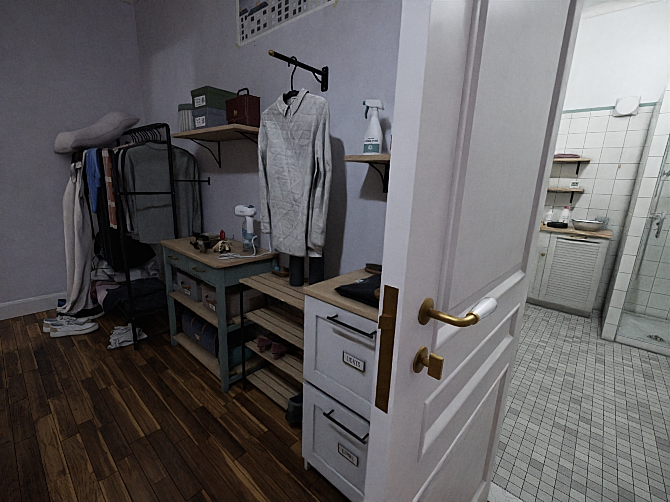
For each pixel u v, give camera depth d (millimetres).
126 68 2906
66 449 1407
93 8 2659
